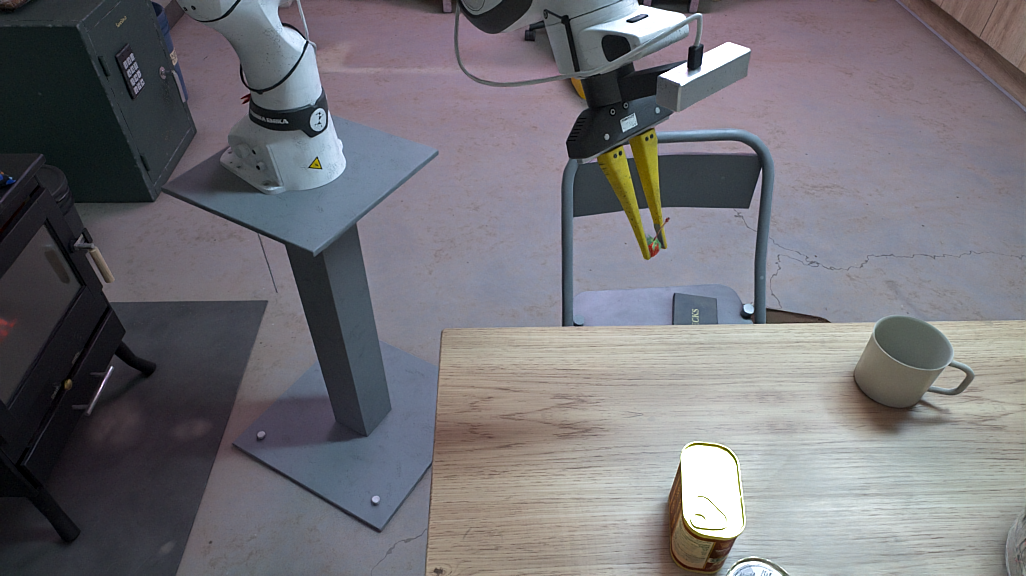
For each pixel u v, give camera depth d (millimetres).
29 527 1475
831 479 756
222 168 1184
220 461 1607
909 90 3031
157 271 2090
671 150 2639
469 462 765
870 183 2492
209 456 1610
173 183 1149
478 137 2690
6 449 1269
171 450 1620
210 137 2663
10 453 1279
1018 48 2858
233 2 893
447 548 692
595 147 640
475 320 1956
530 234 2247
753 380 857
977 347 904
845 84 3066
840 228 2293
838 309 2008
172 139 2485
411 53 3240
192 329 1908
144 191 2313
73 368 1560
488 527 709
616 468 762
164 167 2426
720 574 676
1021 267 2158
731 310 1353
